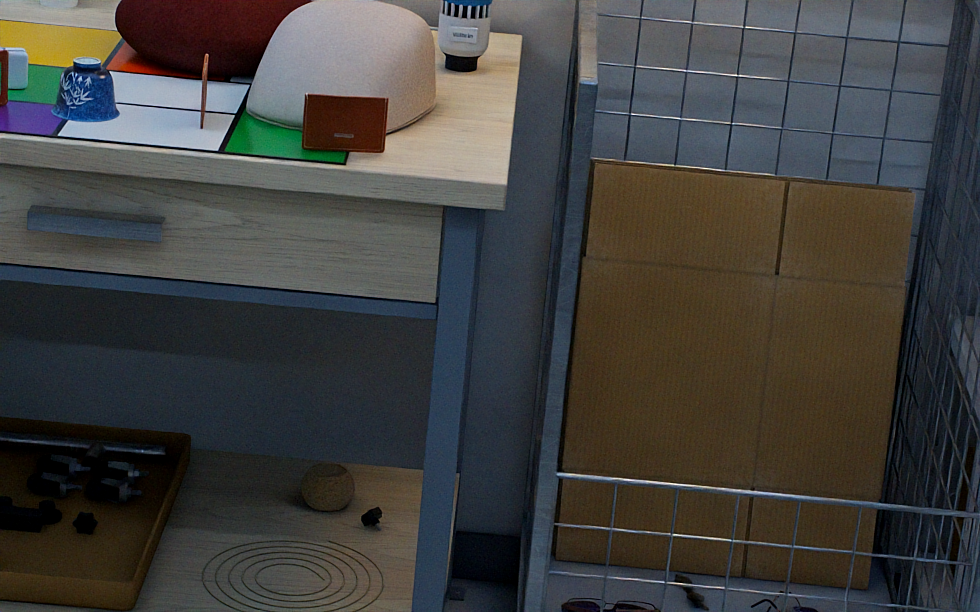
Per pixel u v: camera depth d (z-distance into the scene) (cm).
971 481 315.0
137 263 301.4
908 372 371.2
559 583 362.4
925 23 360.2
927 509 299.7
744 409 365.1
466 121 316.1
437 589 315.1
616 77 364.8
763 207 360.3
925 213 363.0
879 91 364.0
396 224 298.3
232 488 366.3
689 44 356.2
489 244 374.7
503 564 392.3
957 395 380.3
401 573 344.9
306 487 360.6
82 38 336.7
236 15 321.0
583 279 362.5
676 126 367.0
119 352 383.2
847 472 366.3
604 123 367.3
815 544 368.1
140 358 383.4
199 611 329.5
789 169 368.7
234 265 301.0
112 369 384.2
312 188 293.8
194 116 306.7
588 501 367.8
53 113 302.1
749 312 362.8
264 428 386.7
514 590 391.4
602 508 367.9
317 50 307.4
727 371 364.3
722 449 366.1
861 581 368.8
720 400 365.0
